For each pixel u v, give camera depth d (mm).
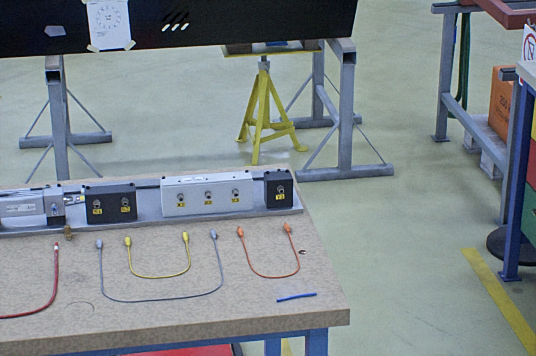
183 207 2307
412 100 5279
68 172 4274
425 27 6319
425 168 4574
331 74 5620
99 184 2459
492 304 3608
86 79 5588
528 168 3527
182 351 3195
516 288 3698
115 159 4687
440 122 4797
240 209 2331
